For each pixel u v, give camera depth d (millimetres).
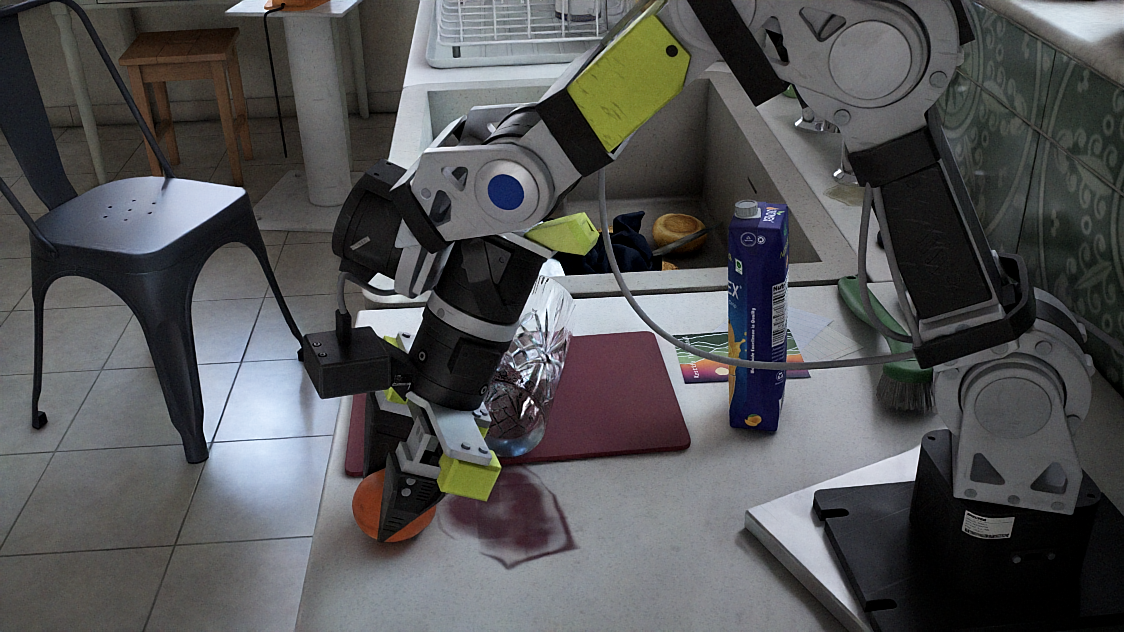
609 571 676
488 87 1523
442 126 1542
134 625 1889
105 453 2331
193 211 2313
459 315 645
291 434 2376
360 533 713
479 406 682
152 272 2152
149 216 2296
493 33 1776
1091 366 561
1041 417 563
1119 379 838
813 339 912
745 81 524
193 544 2071
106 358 2676
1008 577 614
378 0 4047
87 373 2616
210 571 2003
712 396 842
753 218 739
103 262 2158
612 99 555
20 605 1938
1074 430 575
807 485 745
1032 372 555
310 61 3204
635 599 654
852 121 531
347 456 779
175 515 2145
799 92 532
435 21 1837
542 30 1785
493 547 698
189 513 2149
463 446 617
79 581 1988
